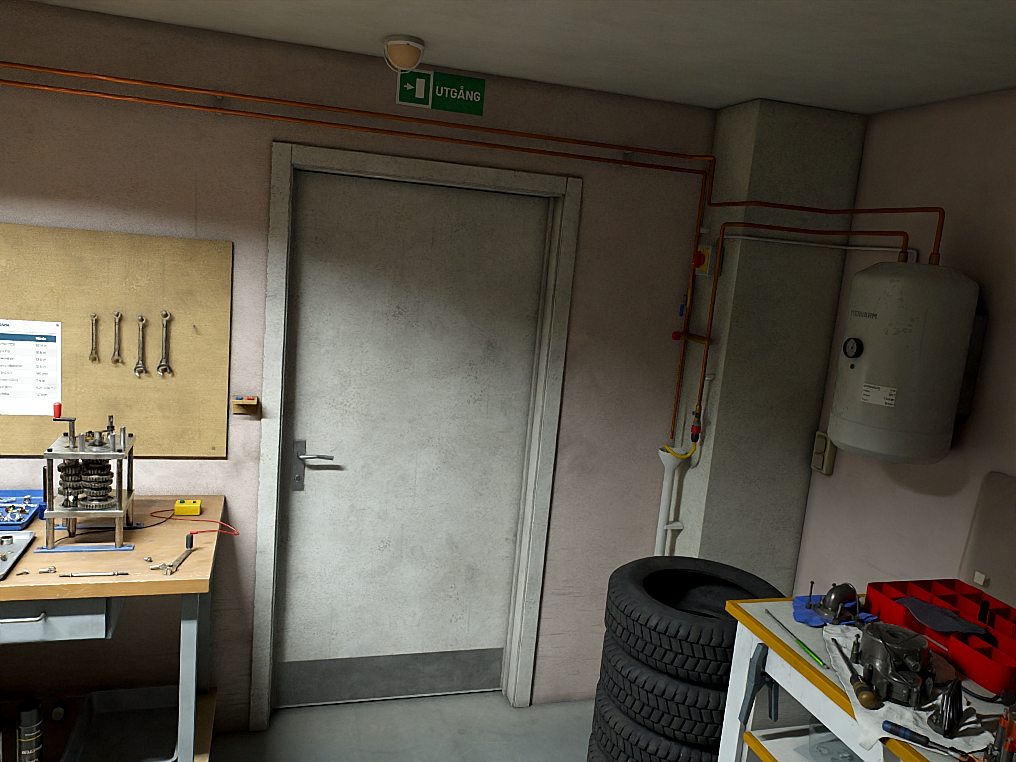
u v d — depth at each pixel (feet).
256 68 8.159
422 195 9.218
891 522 8.666
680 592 9.403
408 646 10.224
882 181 8.988
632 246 9.694
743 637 7.231
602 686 8.808
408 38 7.469
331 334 9.217
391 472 9.729
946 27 5.857
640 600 8.010
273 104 8.266
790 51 6.853
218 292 8.401
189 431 8.578
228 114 8.164
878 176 9.050
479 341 9.738
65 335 8.067
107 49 7.758
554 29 6.822
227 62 8.074
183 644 6.936
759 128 8.877
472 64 8.438
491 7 6.355
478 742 9.602
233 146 8.233
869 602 7.268
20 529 7.385
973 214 7.806
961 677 6.231
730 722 7.379
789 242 9.211
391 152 8.689
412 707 10.194
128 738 8.098
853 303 7.727
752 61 7.294
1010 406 7.339
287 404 9.224
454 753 9.356
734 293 9.174
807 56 6.964
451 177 8.880
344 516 9.665
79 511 7.008
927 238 8.340
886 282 7.352
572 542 10.217
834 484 9.550
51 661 8.671
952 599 7.294
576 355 9.752
